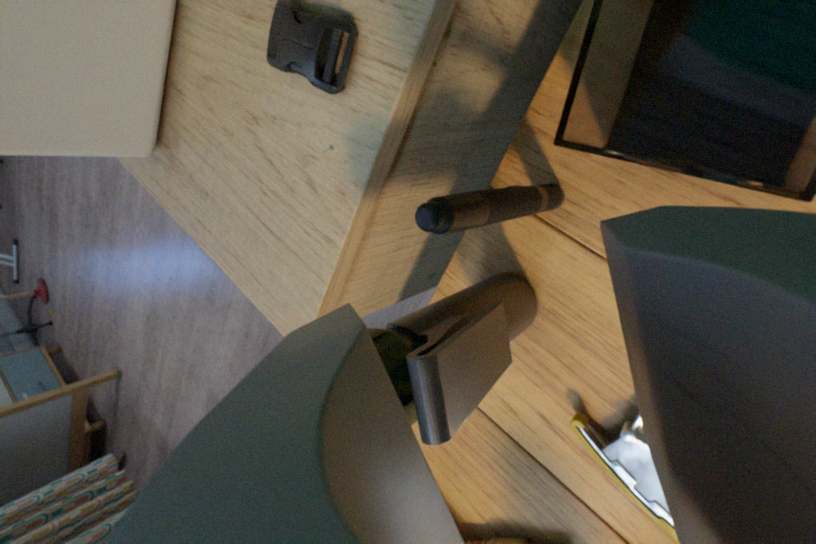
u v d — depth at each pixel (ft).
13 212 11.001
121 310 8.024
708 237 0.190
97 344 8.985
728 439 0.194
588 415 0.823
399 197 0.947
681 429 0.230
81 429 8.551
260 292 1.031
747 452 0.184
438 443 0.470
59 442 8.367
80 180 8.228
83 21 0.909
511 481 0.942
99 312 8.661
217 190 1.071
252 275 1.039
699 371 0.195
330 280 0.893
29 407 7.415
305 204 0.896
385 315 4.322
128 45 0.992
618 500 0.815
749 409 0.172
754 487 0.189
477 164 1.141
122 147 1.106
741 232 0.184
